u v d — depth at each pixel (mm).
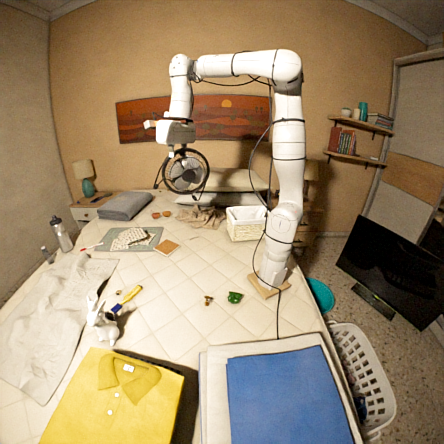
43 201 1368
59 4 626
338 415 160
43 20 684
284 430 160
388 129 1083
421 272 710
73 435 127
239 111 1312
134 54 1083
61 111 1293
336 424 147
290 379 243
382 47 836
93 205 1398
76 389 212
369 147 1369
